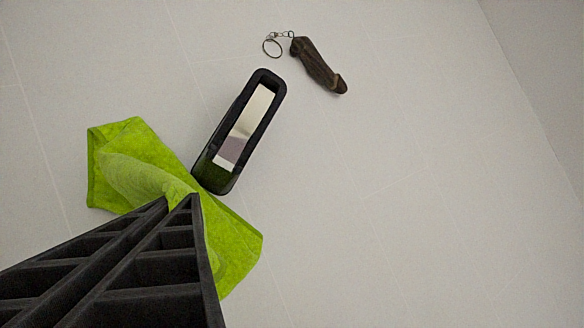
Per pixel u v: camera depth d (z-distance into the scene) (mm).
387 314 361
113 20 312
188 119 319
